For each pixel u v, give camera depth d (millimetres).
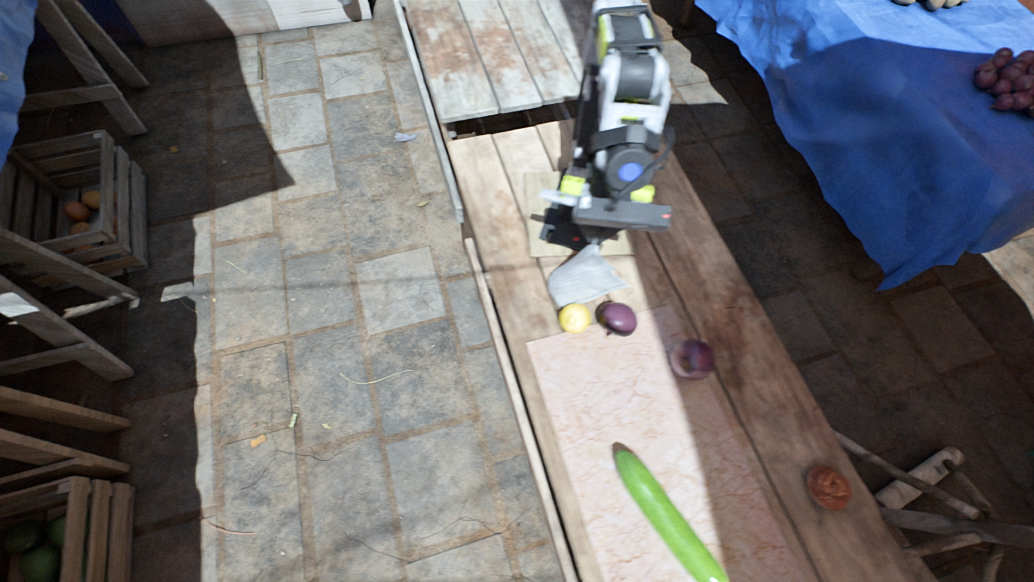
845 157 1803
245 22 2398
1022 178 1394
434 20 1384
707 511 853
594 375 956
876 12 1729
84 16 1878
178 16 2288
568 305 960
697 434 914
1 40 1328
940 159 1496
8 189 1689
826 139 1849
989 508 1250
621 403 933
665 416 926
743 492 871
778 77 2022
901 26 1698
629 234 1108
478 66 1306
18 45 1375
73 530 1217
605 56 694
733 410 943
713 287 1068
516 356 968
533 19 1412
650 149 673
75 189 1956
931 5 1723
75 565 1198
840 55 1729
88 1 2184
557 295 999
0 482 1251
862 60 1670
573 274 926
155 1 2208
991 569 1218
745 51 2137
